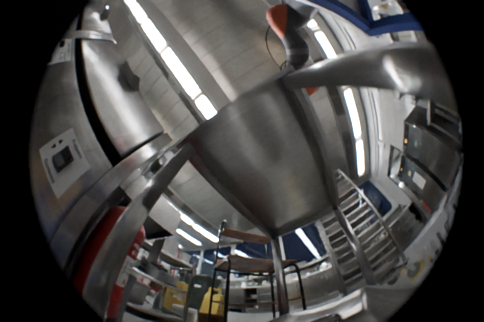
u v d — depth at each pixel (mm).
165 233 565
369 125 2353
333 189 473
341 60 86
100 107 196
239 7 1585
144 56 1966
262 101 398
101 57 171
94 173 147
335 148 3090
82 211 82
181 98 2529
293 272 2564
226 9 1606
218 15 1685
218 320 411
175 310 437
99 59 163
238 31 1917
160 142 421
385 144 1975
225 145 466
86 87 136
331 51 1778
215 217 4315
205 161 496
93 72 149
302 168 508
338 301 142
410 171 810
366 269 199
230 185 547
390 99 1254
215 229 4557
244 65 2291
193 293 1331
